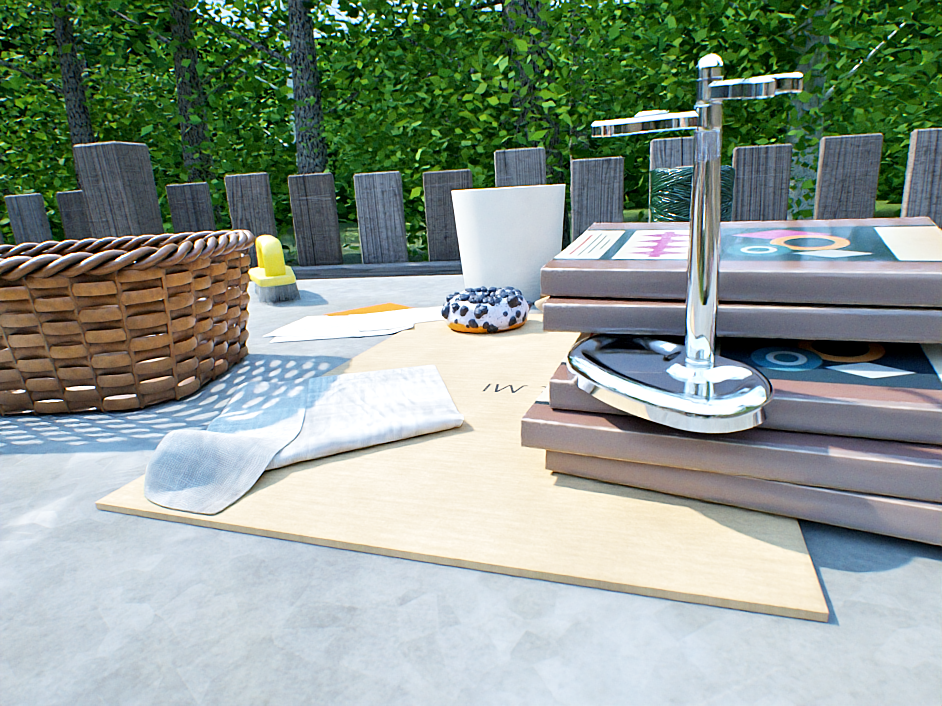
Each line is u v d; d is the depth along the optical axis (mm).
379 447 315
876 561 205
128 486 287
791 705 152
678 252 292
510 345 501
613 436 247
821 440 223
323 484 278
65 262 354
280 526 244
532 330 548
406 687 165
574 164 963
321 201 1060
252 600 205
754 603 184
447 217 1026
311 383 425
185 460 274
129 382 394
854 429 219
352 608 198
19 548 245
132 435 361
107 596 211
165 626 194
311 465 298
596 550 216
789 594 187
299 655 179
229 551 235
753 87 178
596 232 355
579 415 262
